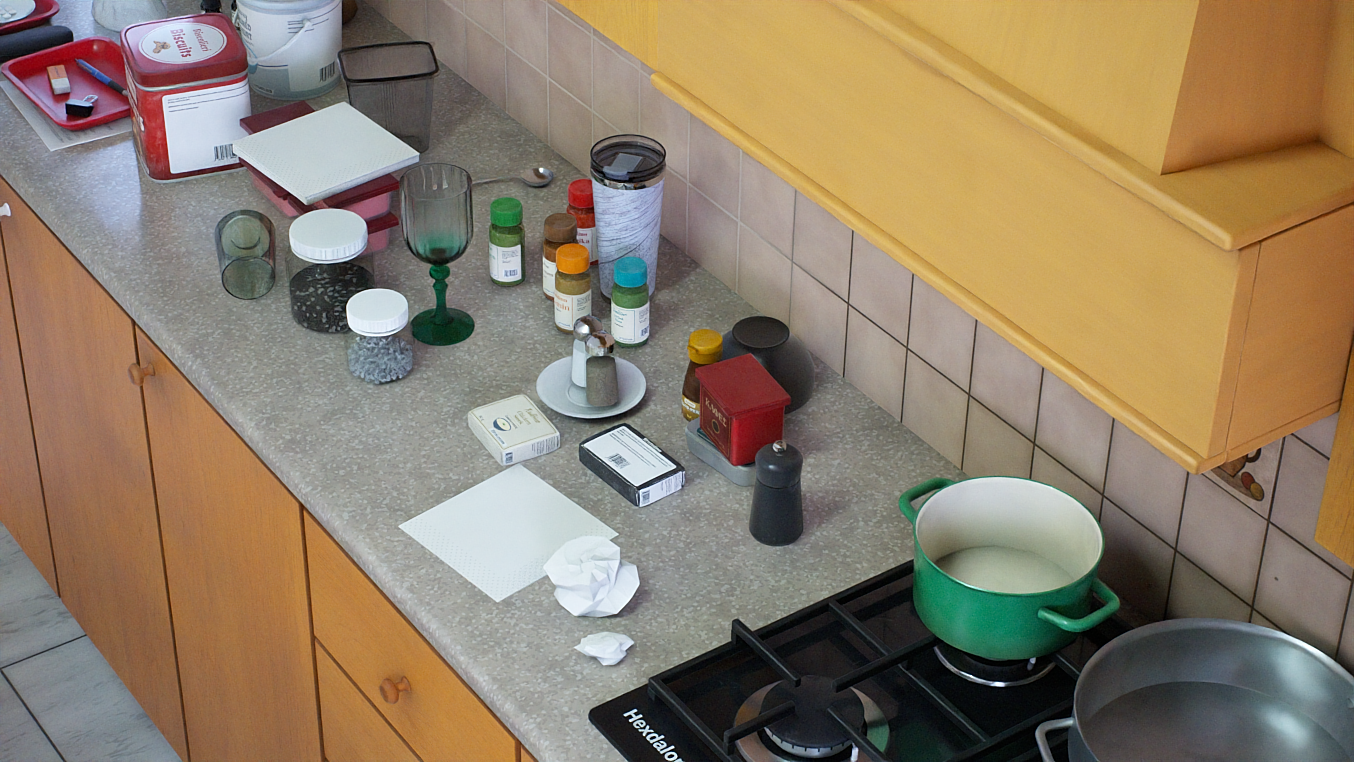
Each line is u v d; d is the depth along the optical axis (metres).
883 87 1.876
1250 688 2.408
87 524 3.589
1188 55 1.623
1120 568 2.606
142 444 3.251
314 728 3.040
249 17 3.378
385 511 2.717
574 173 3.294
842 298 2.878
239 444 2.937
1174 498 2.496
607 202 2.951
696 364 2.809
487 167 3.303
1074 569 2.536
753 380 2.740
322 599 2.870
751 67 2.016
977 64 1.778
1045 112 1.724
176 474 3.172
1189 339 1.679
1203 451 1.704
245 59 3.214
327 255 2.928
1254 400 1.703
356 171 3.075
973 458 2.763
